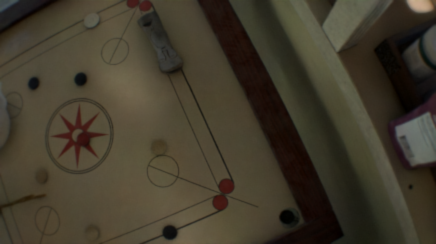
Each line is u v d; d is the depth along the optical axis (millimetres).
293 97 941
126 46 761
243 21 1080
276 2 745
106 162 713
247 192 695
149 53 756
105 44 764
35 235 684
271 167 703
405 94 466
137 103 735
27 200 682
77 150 719
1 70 762
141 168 709
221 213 689
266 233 678
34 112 738
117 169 710
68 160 715
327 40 516
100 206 695
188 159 710
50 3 787
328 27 492
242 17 1069
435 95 352
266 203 690
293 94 930
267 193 694
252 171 703
